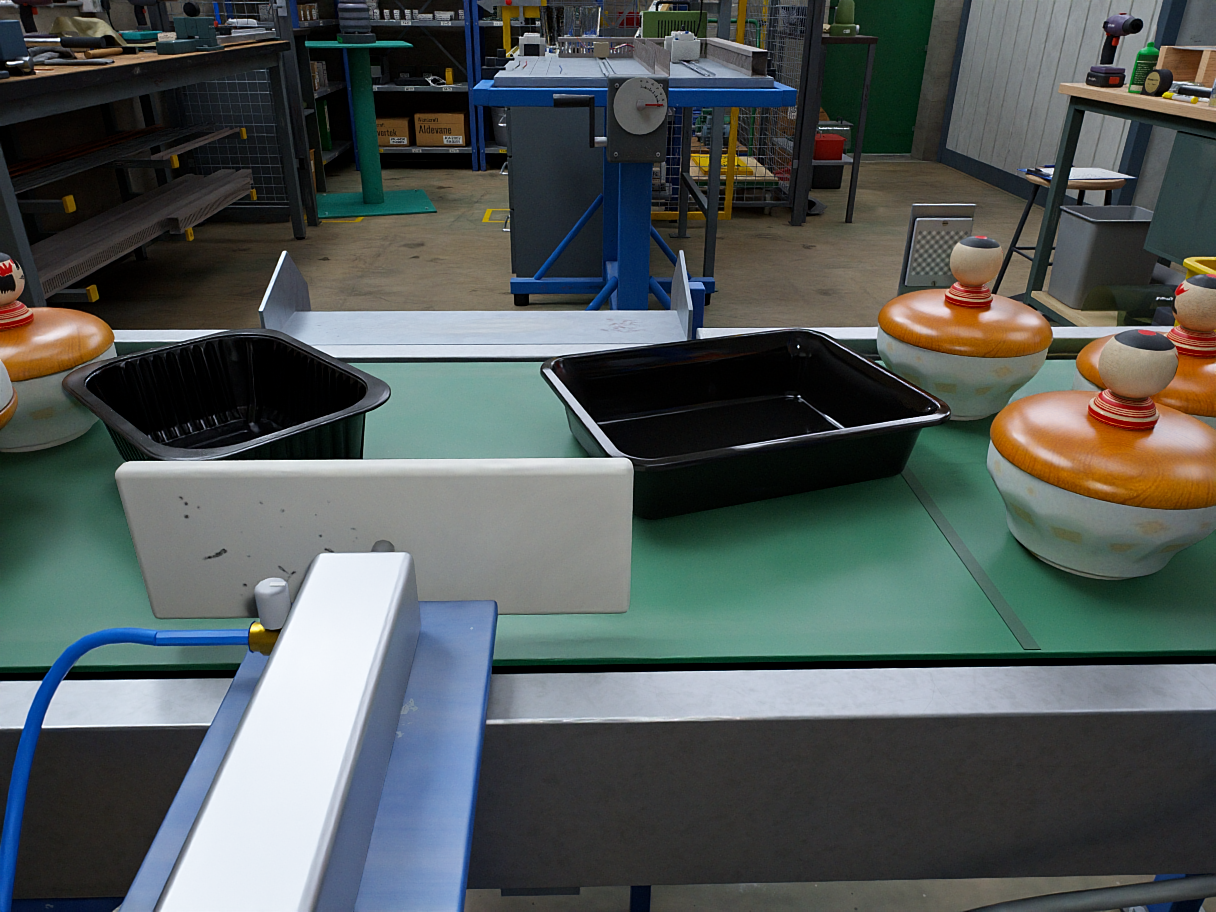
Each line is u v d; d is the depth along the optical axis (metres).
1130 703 0.369
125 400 0.584
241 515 0.382
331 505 0.381
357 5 4.665
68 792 0.368
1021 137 5.496
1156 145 4.411
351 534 0.388
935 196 5.522
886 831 0.393
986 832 0.396
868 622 0.436
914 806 0.387
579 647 0.418
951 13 6.303
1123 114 2.631
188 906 0.215
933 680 0.381
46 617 0.435
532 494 0.381
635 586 0.461
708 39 2.903
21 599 0.448
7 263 0.565
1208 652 0.419
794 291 3.688
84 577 0.466
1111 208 3.020
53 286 2.646
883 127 6.923
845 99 6.822
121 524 0.513
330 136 6.058
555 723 0.359
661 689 0.375
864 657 0.415
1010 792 0.384
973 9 6.162
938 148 6.701
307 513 0.382
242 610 0.405
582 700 0.369
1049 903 0.393
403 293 3.628
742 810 0.385
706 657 0.412
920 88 6.801
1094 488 0.426
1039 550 0.475
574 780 0.374
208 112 4.511
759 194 5.544
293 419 0.618
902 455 0.555
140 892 0.263
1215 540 0.505
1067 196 4.984
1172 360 0.433
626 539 0.394
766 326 3.287
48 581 0.462
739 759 0.371
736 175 4.653
